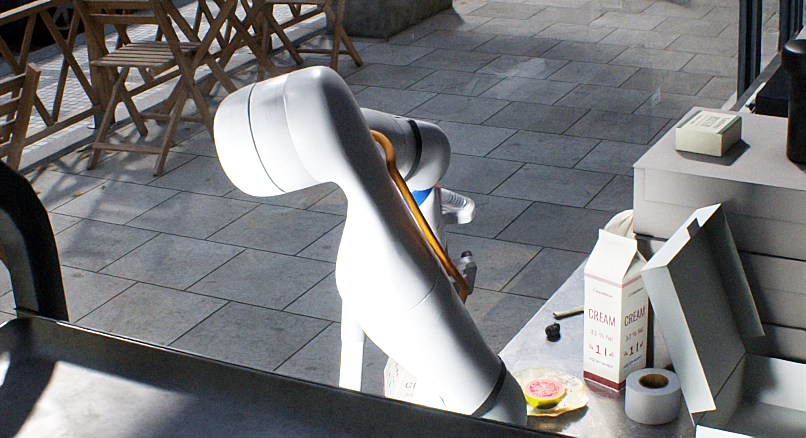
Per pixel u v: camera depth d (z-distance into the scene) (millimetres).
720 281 1794
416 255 1106
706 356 1708
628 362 1887
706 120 1917
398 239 1080
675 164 1849
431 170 1295
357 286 1108
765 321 1838
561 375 1931
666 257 1611
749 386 1831
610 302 1847
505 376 1264
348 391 640
